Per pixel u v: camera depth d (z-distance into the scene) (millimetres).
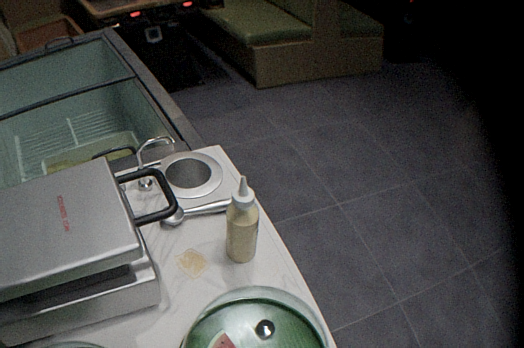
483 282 1200
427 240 1441
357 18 1891
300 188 1847
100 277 719
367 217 1631
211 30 2565
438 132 1697
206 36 2718
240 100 2328
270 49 2069
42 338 825
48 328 781
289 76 2232
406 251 1467
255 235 707
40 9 2914
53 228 703
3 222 749
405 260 1449
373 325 1383
